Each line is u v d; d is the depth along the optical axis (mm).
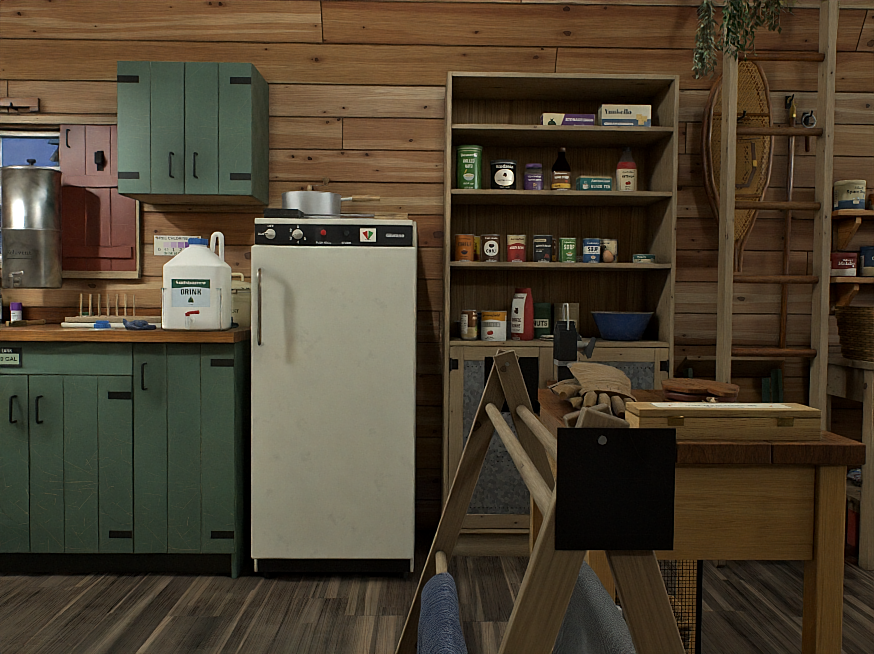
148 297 3291
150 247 3282
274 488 2686
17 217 2961
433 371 3324
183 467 2727
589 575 1009
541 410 1615
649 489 511
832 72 2842
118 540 2732
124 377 2711
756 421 1238
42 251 3001
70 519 2726
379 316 2671
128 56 3203
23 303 3282
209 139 2953
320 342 2671
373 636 2304
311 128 3277
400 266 2666
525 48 3205
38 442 2714
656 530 512
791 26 3173
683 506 1246
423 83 3274
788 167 3290
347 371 2676
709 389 1570
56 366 2705
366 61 3225
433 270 3308
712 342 3342
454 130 2971
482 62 3232
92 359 2707
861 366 2936
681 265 3327
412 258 2666
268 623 2388
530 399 1130
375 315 2671
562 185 3071
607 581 1235
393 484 2693
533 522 1872
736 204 2873
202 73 2943
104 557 2812
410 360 2679
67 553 2809
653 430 510
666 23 3161
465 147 3037
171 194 2974
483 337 3018
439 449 3337
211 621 2399
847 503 3070
